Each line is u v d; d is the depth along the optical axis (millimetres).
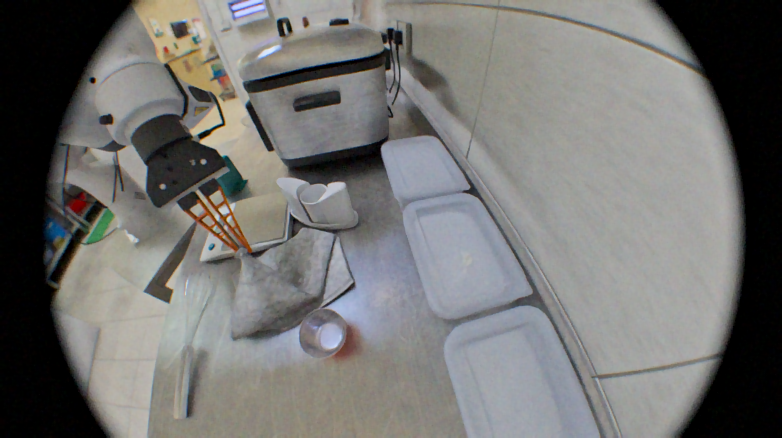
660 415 105
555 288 241
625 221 143
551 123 198
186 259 362
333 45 303
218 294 317
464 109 368
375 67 353
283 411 221
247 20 1416
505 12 199
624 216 143
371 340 273
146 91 134
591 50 128
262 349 267
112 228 1659
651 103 100
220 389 232
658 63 84
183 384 216
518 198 284
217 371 246
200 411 212
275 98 346
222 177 430
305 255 328
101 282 1254
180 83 173
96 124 143
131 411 736
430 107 528
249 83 330
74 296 1157
